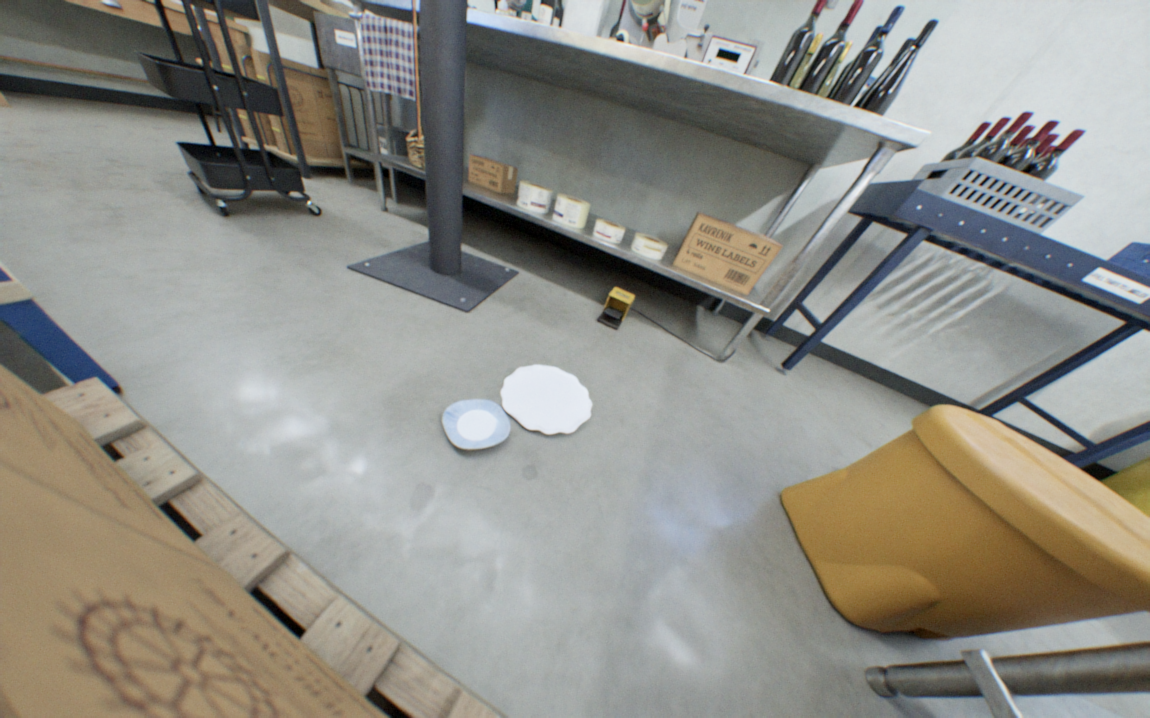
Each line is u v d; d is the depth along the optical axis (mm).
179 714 87
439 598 395
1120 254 925
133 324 587
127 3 1557
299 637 326
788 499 685
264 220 1136
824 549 567
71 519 137
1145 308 782
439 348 818
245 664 146
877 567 484
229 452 458
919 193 878
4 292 326
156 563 173
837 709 406
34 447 173
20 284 336
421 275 1108
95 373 433
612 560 499
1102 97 869
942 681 365
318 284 897
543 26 875
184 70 815
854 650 478
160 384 507
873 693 432
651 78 916
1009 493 353
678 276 1139
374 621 283
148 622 116
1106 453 983
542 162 1752
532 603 420
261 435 495
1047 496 338
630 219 1724
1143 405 1195
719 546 574
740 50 903
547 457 632
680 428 833
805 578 565
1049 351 1253
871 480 530
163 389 502
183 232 911
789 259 1506
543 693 348
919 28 966
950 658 503
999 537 365
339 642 261
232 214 1103
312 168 1929
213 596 196
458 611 389
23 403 218
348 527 429
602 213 1771
